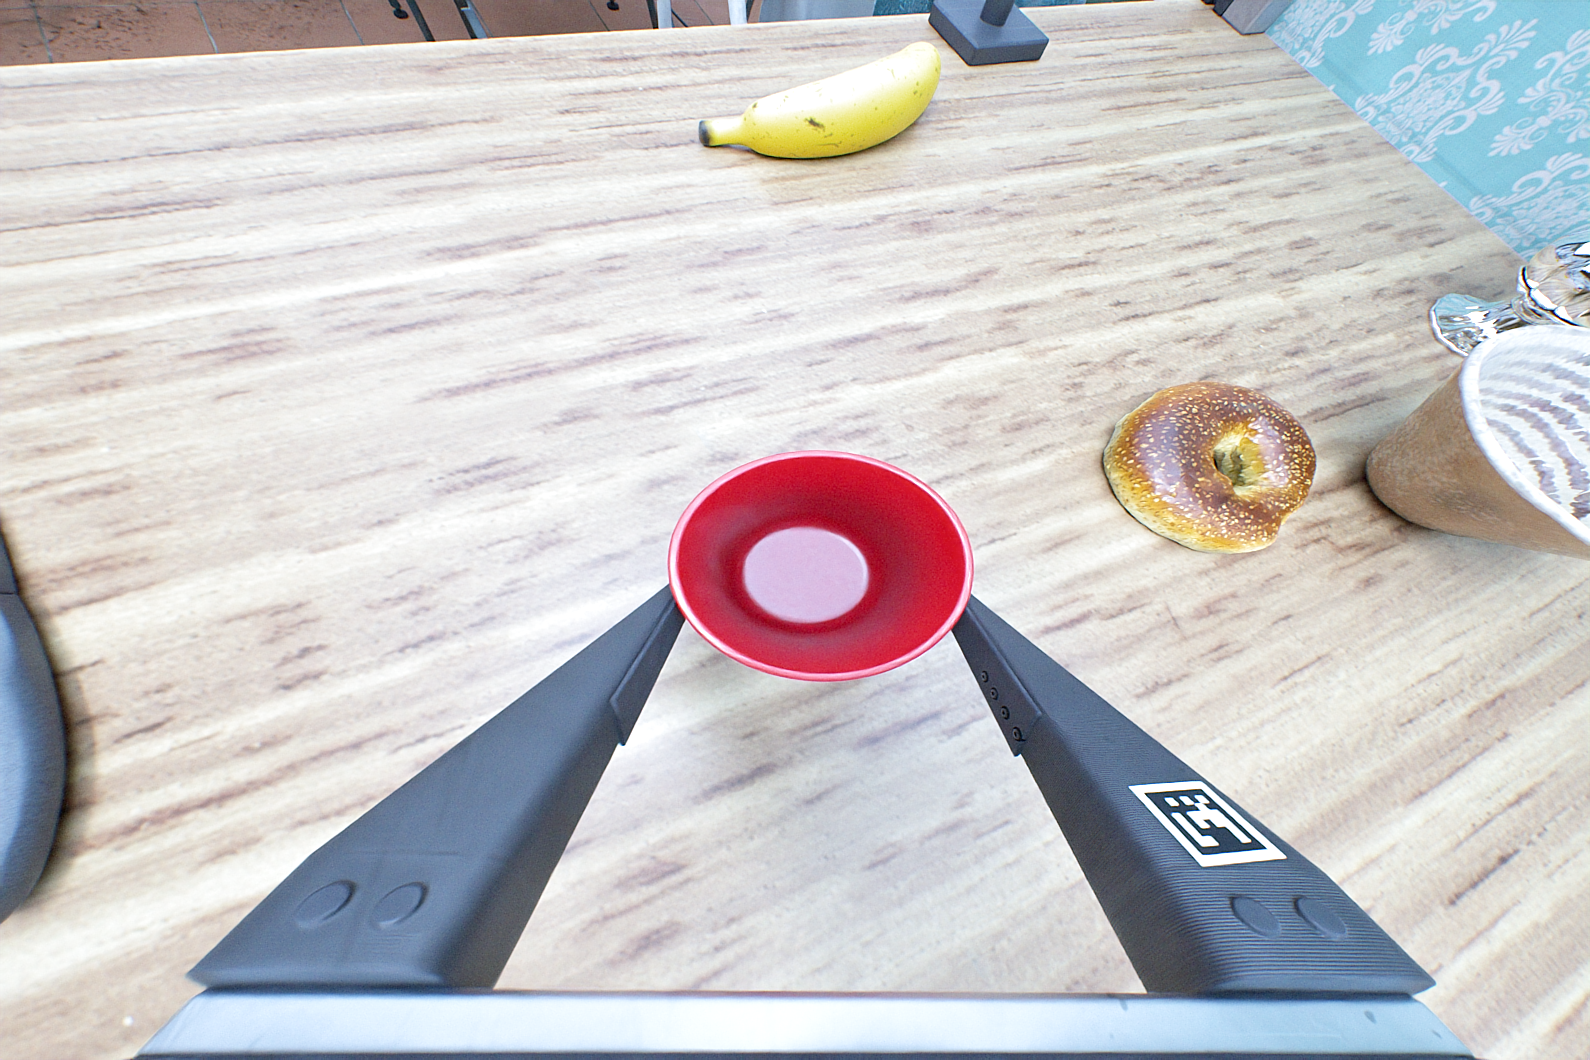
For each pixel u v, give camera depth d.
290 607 0.156
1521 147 0.300
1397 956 0.051
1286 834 0.178
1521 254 0.319
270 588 0.157
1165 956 0.056
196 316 0.182
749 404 0.203
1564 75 0.277
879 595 0.172
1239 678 0.195
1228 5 0.358
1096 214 0.273
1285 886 0.058
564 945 0.139
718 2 1.475
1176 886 0.058
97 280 0.181
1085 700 0.091
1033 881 0.161
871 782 0.164
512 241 0.212
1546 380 0.213
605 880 0.145
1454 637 0.216
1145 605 0.200
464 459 0.179
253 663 0.150
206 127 0.209
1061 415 0.225
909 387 0.218
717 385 0.204
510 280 0.206
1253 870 0.060
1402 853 0.182
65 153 0.196
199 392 0.173
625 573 0.174
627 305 0.210
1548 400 0.217
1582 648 0.224
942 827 0.163
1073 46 0.324
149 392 0.171
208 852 0.135
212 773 0.140
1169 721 0.185
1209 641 0.199
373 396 0.182
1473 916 0.178
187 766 0.140
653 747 0.158
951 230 0.253
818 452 0.136
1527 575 0.234
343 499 0.169
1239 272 0.274
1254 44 0.359
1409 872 0.180
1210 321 0.258
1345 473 0.238
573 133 0.237
